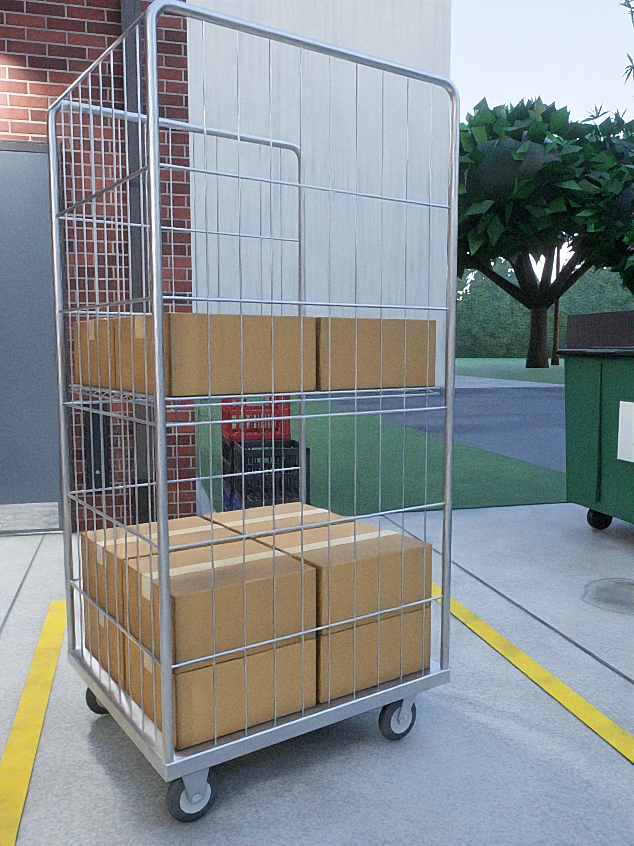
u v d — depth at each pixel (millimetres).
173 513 4336
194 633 1560
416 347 1839
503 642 2621
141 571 1698
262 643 1632
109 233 4082
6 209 3927
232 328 1544
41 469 4113
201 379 1514
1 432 4039
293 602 1696
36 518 4132
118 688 1853
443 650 1957
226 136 2218
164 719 1508
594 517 4222
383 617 1859
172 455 4299
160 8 1367
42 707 2149
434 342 1872
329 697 1755
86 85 3972
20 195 3937
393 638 1885
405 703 1955
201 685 1581
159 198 1399
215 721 1582
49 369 4067
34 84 3908
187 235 4188
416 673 1938
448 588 1938
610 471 3946
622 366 3795
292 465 3584
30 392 4055
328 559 1718
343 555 1828
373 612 1838
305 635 1724
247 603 1627
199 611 1562
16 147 3907
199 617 1563
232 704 1629
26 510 4114
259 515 2264
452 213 1831
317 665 1777
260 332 1584
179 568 1719
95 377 1865
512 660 2471
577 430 4217
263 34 1495
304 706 1741
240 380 1567
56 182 1951
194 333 1496
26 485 4102
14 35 3859
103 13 3955
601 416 3992
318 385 1697
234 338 1549
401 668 1880
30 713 2114
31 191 3949
